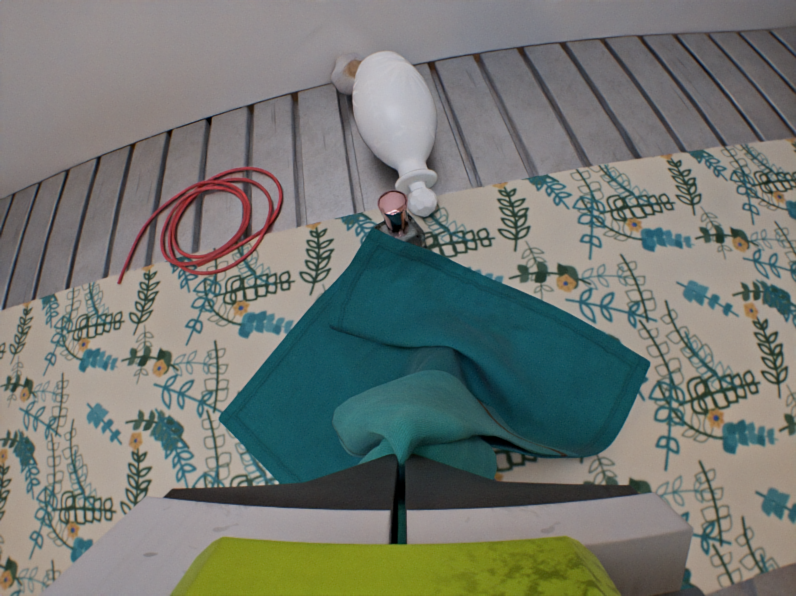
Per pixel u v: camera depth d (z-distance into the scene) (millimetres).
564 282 366
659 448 298
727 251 356
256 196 455
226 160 487
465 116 466
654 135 425
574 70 482
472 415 218
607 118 442
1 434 373
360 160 457
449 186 426
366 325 356
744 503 268
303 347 370
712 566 254
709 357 320
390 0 438
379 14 451
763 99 434
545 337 346
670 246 367
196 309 403
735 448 286
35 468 352
